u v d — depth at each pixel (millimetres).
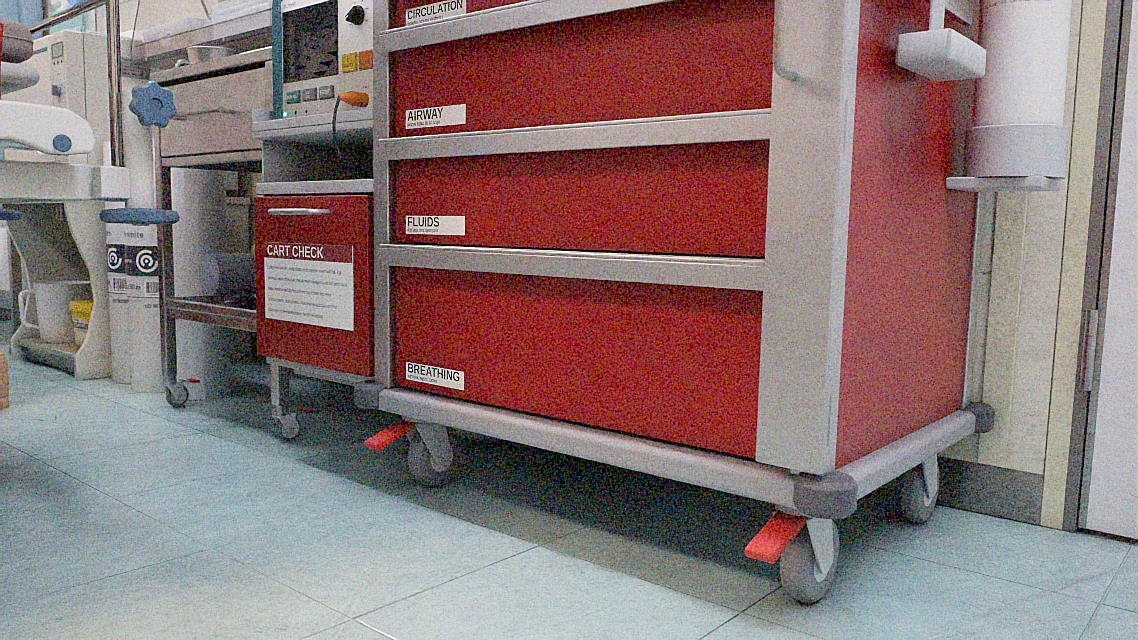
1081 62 1165
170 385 1905
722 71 918
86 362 2226
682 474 963
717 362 949
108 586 977
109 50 1119
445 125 1199
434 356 1251
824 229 820
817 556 937
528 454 1584
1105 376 1179
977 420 1222
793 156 835
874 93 898
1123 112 1142
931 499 1246
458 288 1207
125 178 1115
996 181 1056
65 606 923
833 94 805
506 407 1165
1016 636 897
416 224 1254
